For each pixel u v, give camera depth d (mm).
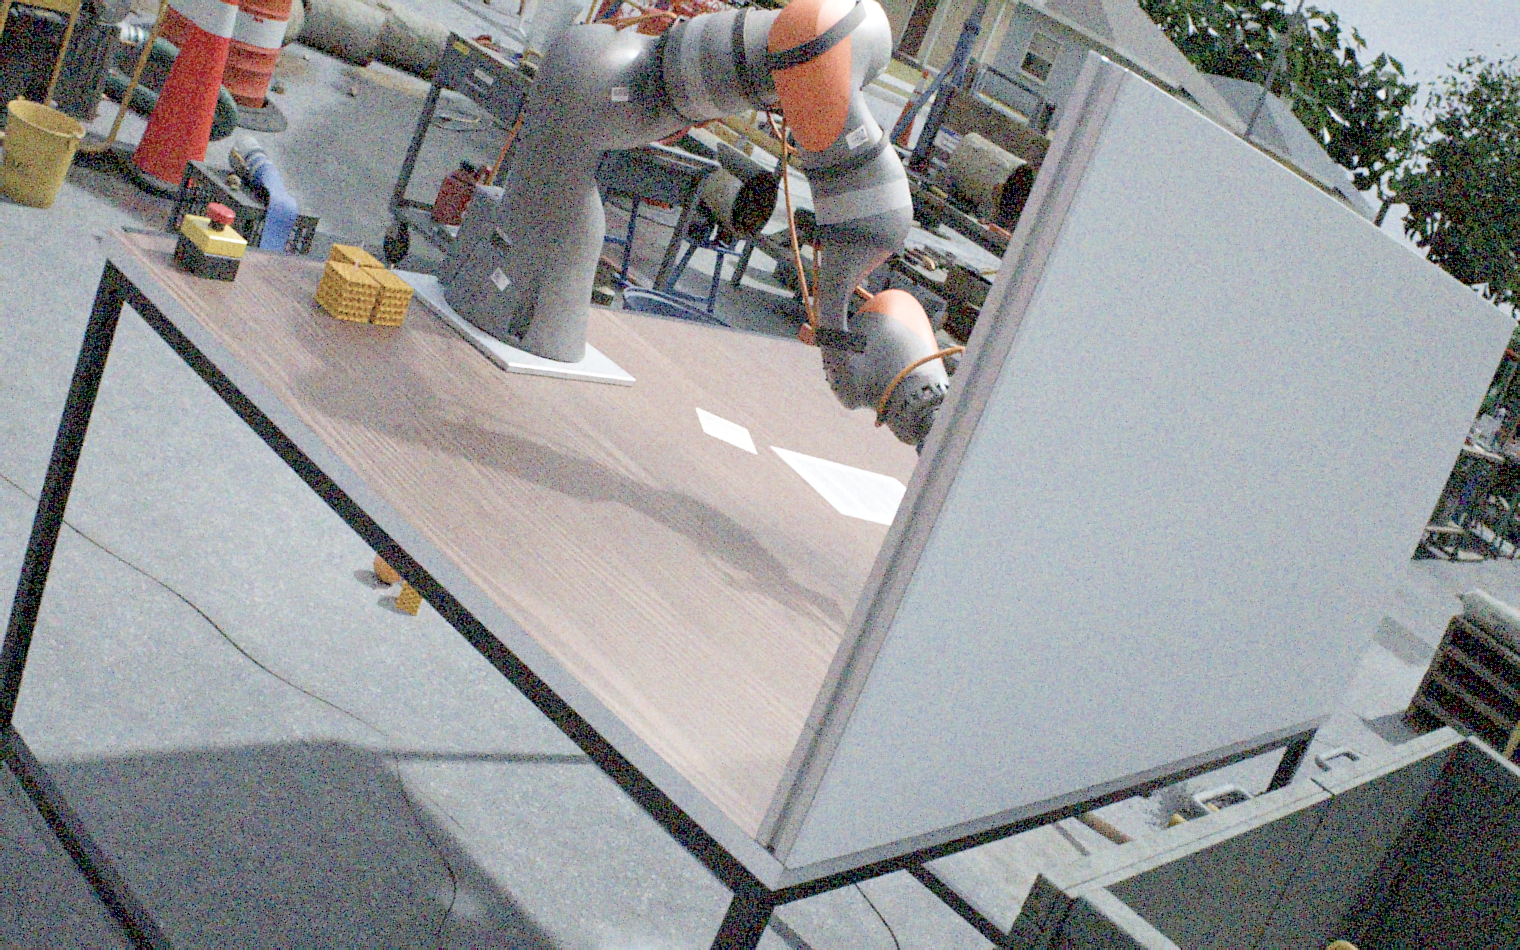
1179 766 2489
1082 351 1619
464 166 6580
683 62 2524
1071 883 1556
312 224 5488
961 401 1551
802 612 2278
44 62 5793
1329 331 2144
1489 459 12517
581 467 2376
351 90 9014
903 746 1705
